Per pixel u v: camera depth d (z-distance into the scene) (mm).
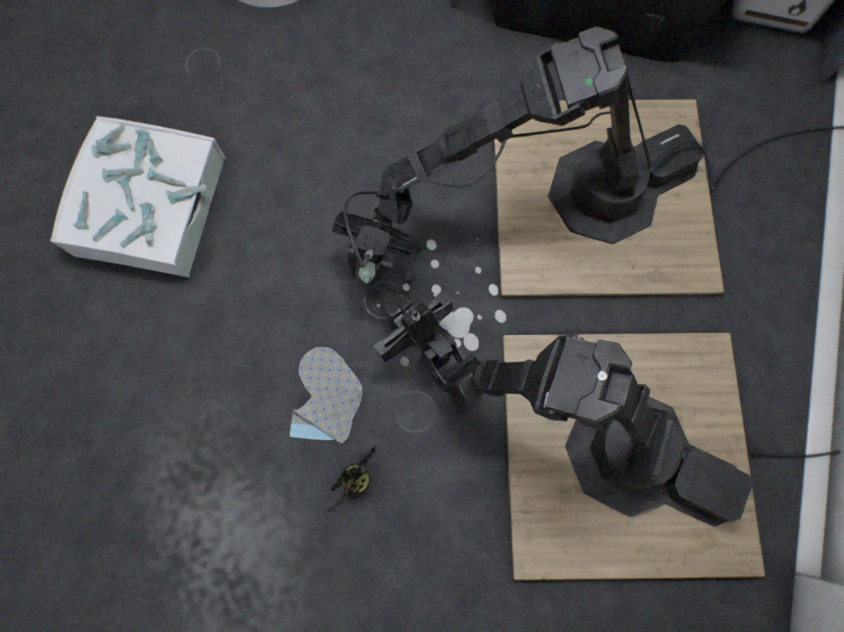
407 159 930
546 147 1224
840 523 1031
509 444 1068
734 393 1089
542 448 1066
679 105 1248
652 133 1231
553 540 1025
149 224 1093
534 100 824
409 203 987
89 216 1123
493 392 873
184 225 1119
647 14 1169
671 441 987
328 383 1114
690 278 1148
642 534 1027
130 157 1157
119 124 1174
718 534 1026
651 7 1151
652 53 1277
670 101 1250
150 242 1114
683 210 1185
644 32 1219
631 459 968
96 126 1170
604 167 1120
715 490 993
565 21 1248
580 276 1150
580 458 1052
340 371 1120
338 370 1120
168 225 1123
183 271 1138
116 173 1128
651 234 1172
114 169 1149
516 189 1199
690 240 1168
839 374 1132
